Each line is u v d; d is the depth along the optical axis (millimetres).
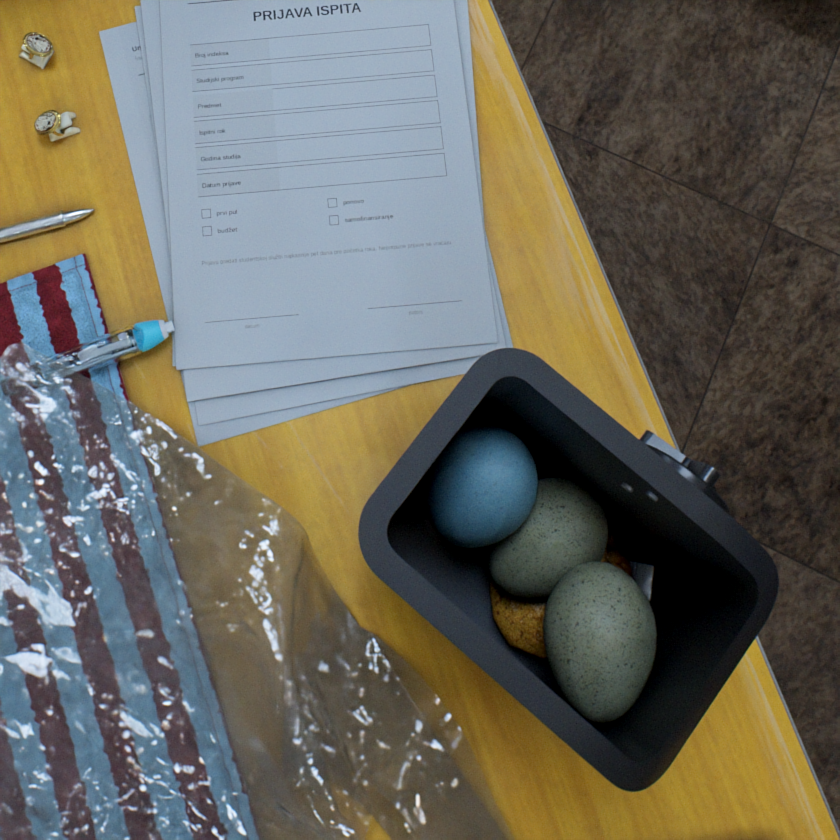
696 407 1671
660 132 1797
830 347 1691
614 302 827
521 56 1842
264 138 867
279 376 815
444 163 857
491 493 666
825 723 1543
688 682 606
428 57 883
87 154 873
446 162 857
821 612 1584
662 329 1706
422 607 571
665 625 709
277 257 840
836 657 1567
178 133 871
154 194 861
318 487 795
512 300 830
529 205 850
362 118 870
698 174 1775
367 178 856
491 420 775
